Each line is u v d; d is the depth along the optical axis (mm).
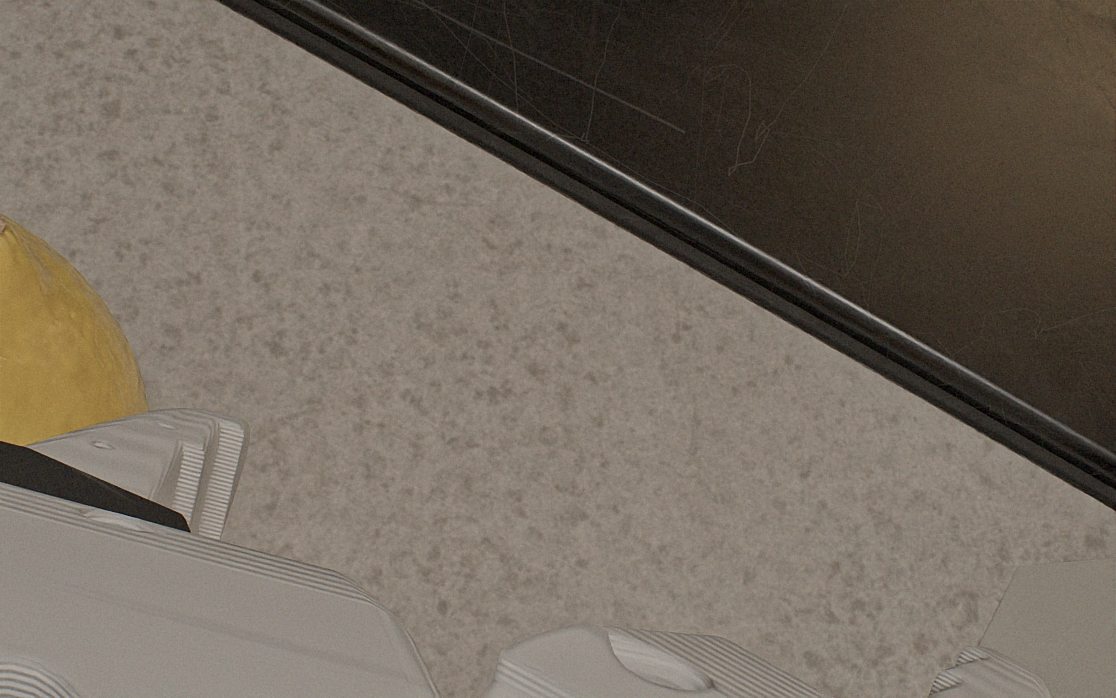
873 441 281
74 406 192
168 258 267
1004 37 305
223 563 90
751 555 269
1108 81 307
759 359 282
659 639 98
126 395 202
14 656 75
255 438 260
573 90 283
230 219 271
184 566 87
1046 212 294
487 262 278
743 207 281
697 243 282
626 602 263
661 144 282
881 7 302
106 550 86
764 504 273
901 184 289
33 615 78
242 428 157
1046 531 281
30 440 186
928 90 297
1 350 186
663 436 273
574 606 261
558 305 278
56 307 194
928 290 283
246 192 273
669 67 288
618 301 280
